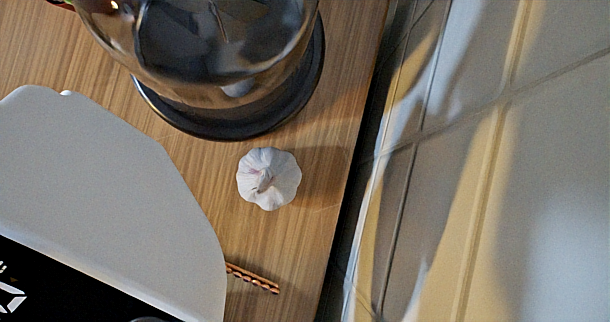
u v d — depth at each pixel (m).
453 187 0.206
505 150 0.166
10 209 0.156
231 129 0.391
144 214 0.196
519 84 0.168
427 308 0.202
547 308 0.122
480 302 0.157
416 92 0.318
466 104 0.216
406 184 0.284
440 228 0.209
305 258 0.402
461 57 0.241
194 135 0.392
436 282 0.199
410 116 0.318
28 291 0.170
